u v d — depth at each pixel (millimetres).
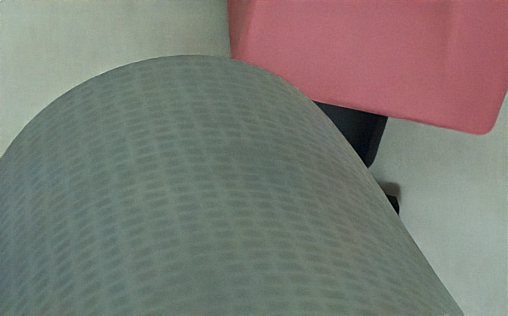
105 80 135
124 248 98
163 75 133
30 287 102
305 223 102
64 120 130
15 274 107
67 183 115
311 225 102
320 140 125
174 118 121
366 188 120
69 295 96
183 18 453
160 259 95
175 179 108
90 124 125
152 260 95
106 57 451
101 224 104
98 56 450
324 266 94
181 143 116
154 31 452
